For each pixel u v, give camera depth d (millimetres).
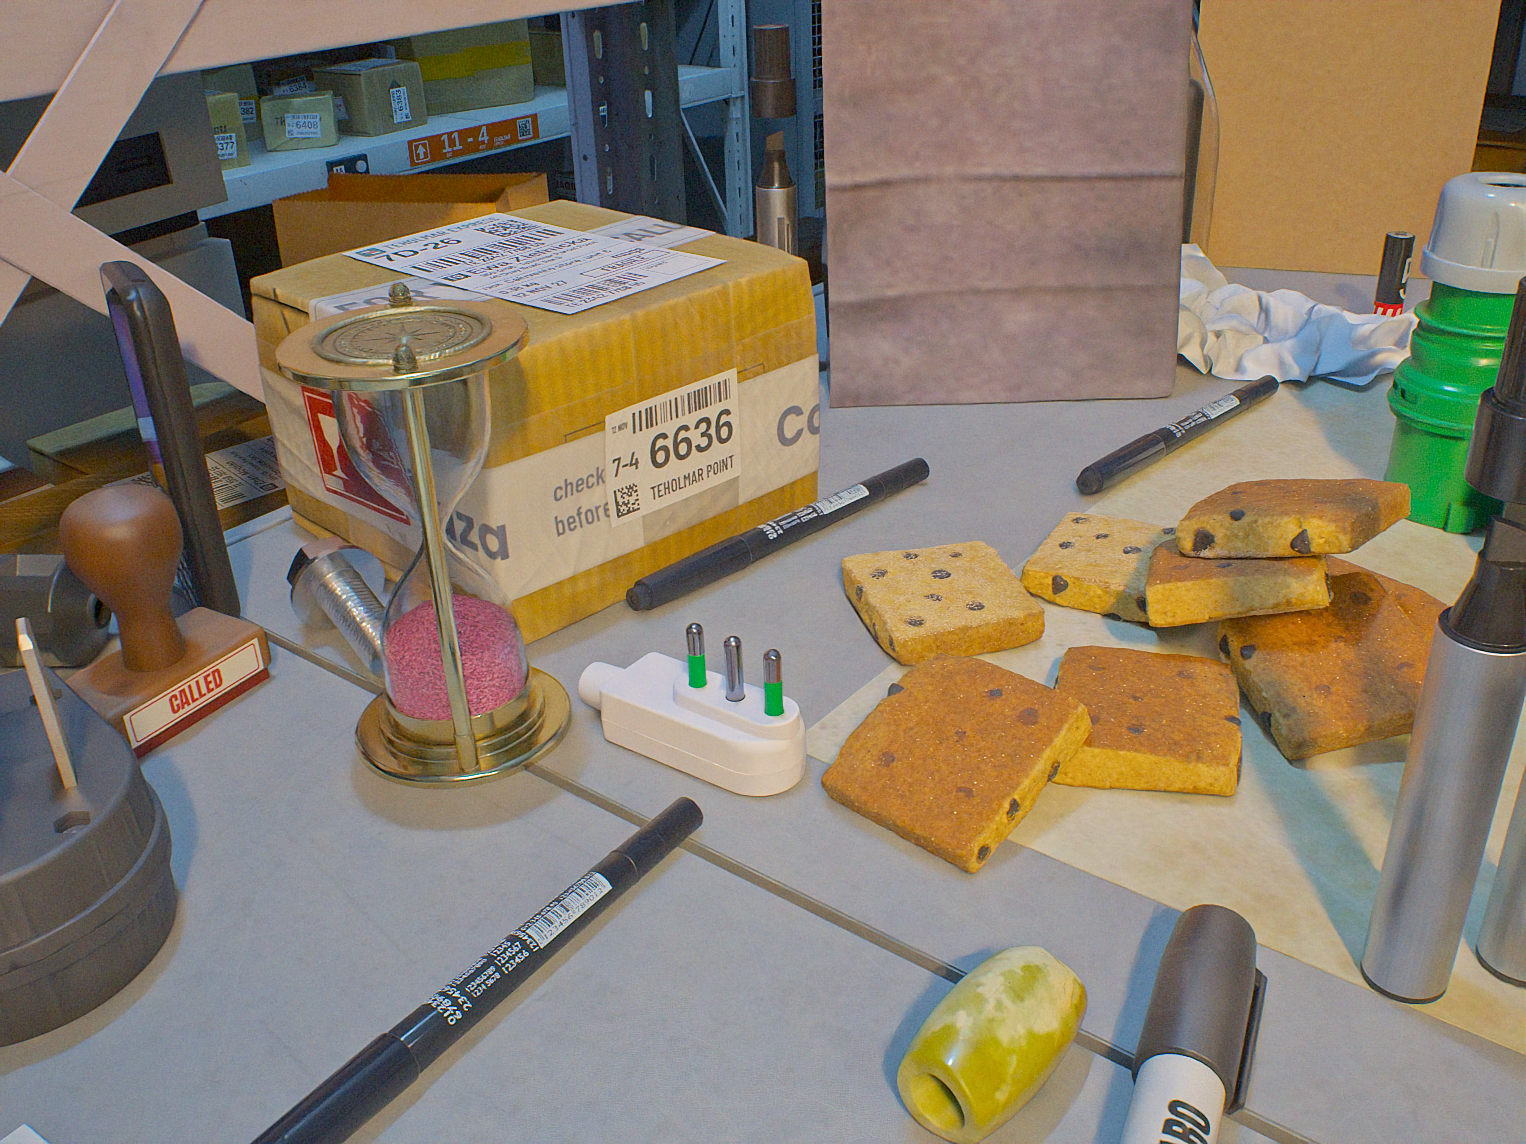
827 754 393
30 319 1150
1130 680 397
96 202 1181
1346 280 784
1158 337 619
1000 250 609
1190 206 707
